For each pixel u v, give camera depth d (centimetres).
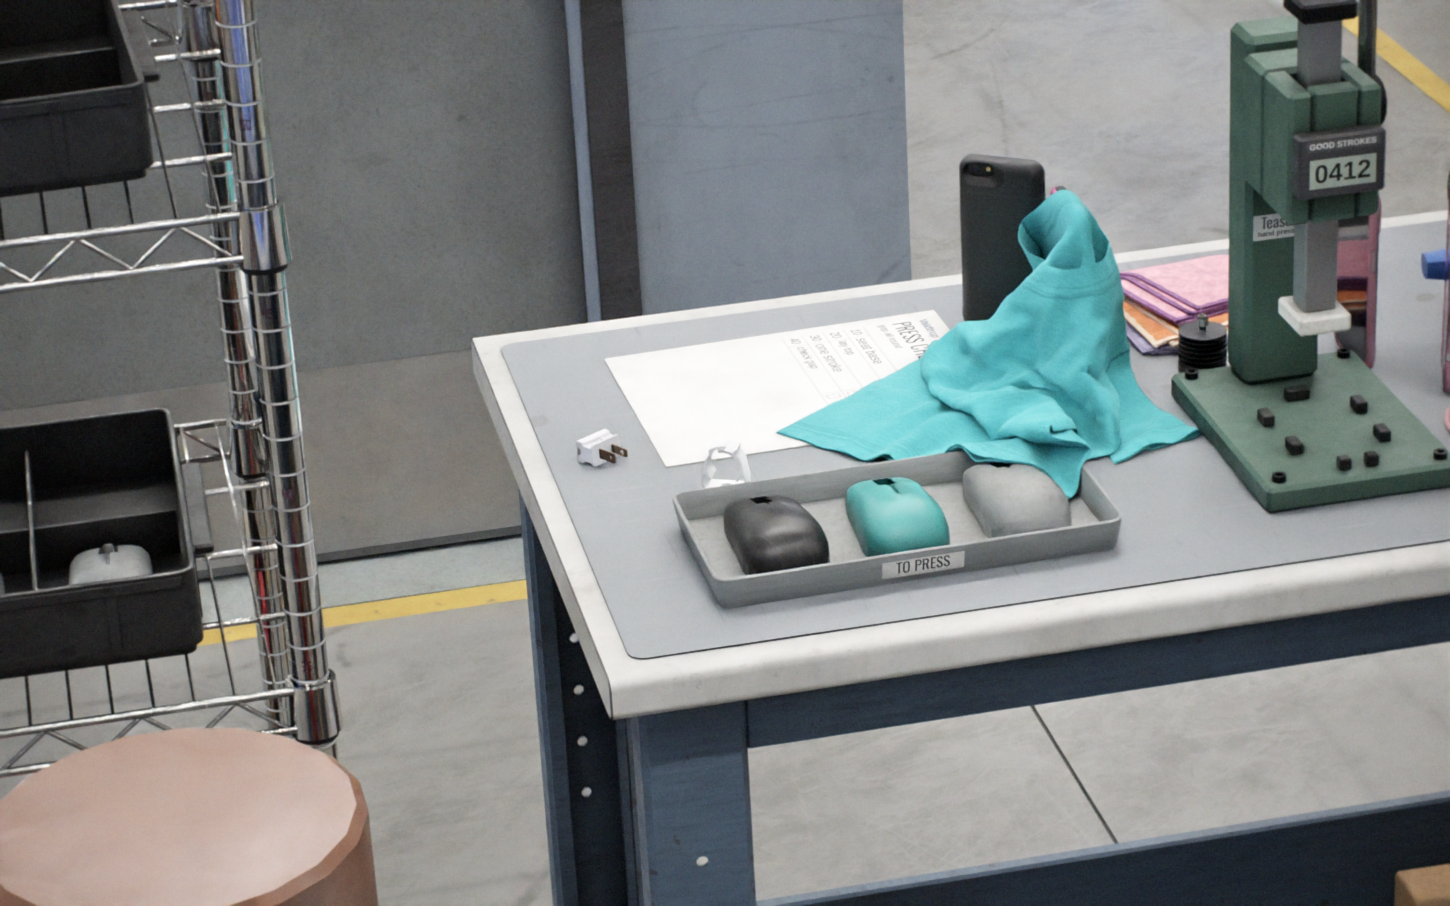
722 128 436.3
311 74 434.7
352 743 419.7
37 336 440.8
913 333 297.0
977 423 277.7
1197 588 254.7
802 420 282.2
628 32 428.8
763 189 440.6
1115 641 253.9
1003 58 624.2
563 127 444.1
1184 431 276.6
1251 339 277.9
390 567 460.2
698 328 300.7
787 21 432.5
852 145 440.7
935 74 618.6
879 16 434.7
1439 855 340.6
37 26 257.1
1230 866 336.1
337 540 460.1
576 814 319.1
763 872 389.6
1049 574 257.3
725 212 440.8
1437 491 266.1
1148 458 273.7
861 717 256.4
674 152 436.2
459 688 430.4
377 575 458.4
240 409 281.3
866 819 398.4
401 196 443.4
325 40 433.4
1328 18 258.8
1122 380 282.6
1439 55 613.9
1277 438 271.0
